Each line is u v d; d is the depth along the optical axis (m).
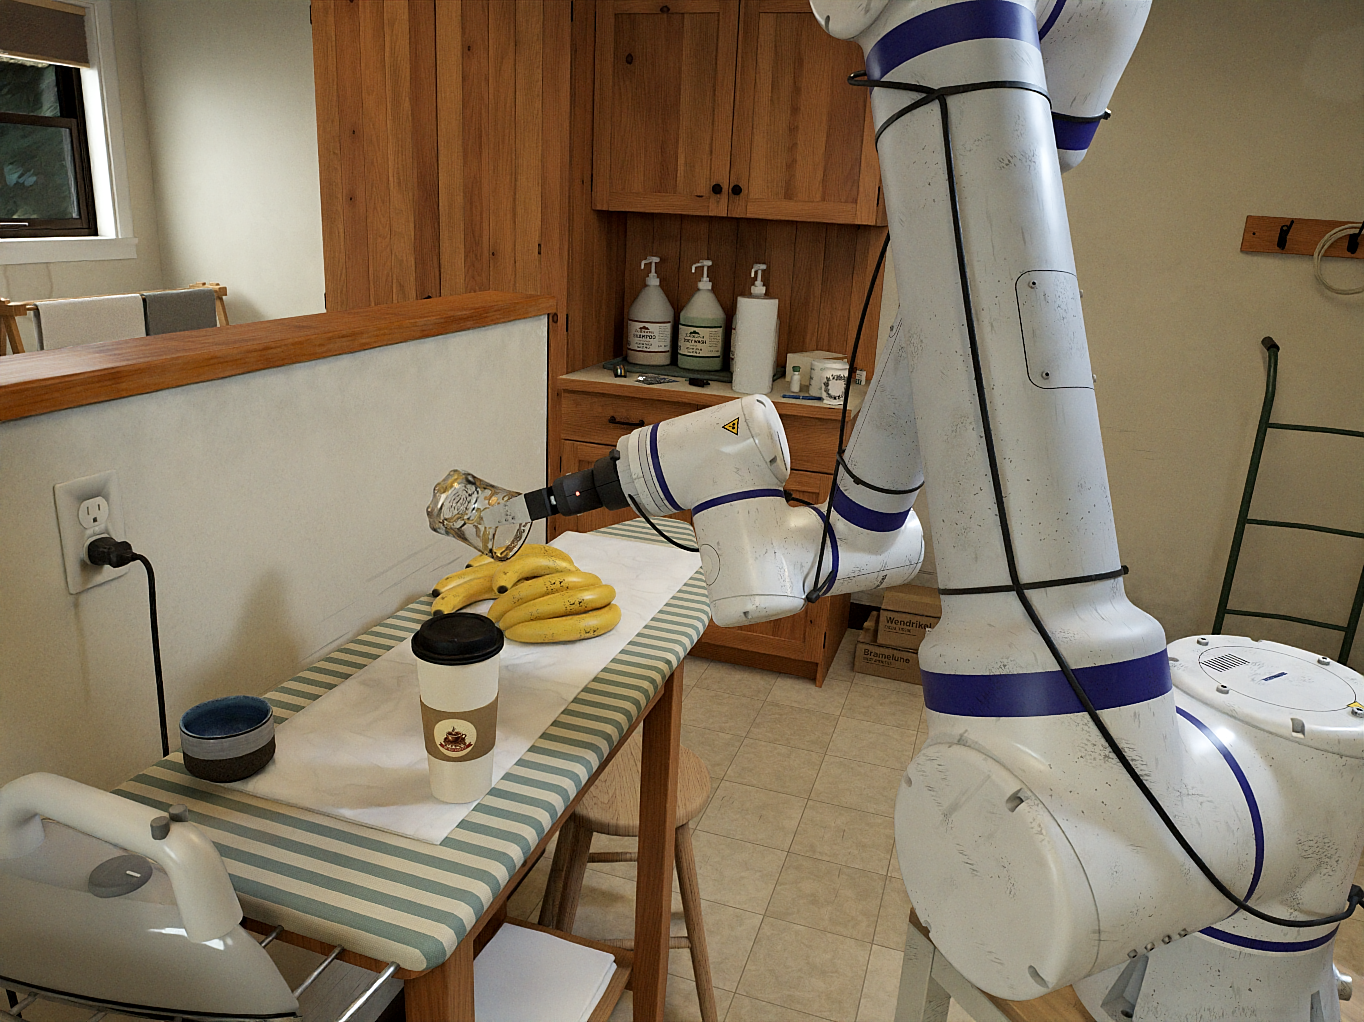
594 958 1.497
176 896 0.667
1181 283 2.891
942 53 0.622
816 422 2.819
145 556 1.040
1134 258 2.913
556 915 1.793
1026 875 0.558
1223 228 2.819
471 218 3.034
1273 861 0.617
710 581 0.999
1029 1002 0.764
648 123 2.953
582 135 2.946
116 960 0.674
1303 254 2.755
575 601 1.254
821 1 0.684
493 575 1.327
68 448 0.934
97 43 3.631
